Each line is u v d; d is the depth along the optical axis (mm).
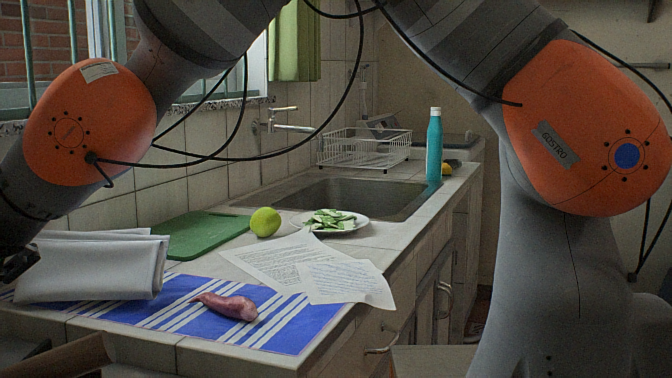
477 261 2952
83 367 453
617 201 610
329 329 869
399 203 1990
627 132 581
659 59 2574
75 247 962
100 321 890
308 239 1296
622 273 708
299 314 919
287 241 1285
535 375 691
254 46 1876
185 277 1077
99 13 1353
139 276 933
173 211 1476
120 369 832
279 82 1970
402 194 1983
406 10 634
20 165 661
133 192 1330
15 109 1052
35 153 652
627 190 600
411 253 1321
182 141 1489
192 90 1696
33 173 659
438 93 2944
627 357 696
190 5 611
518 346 707
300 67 1917
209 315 913
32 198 670
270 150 1946
